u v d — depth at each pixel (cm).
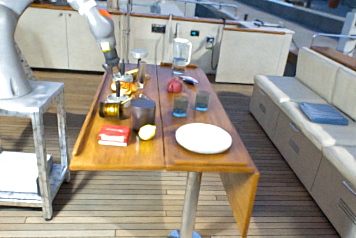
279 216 205.9
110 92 183.4
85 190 210.2
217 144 135.1
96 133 138.0
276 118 284.6
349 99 250.0
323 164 209.2
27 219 182.1
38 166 165.9
